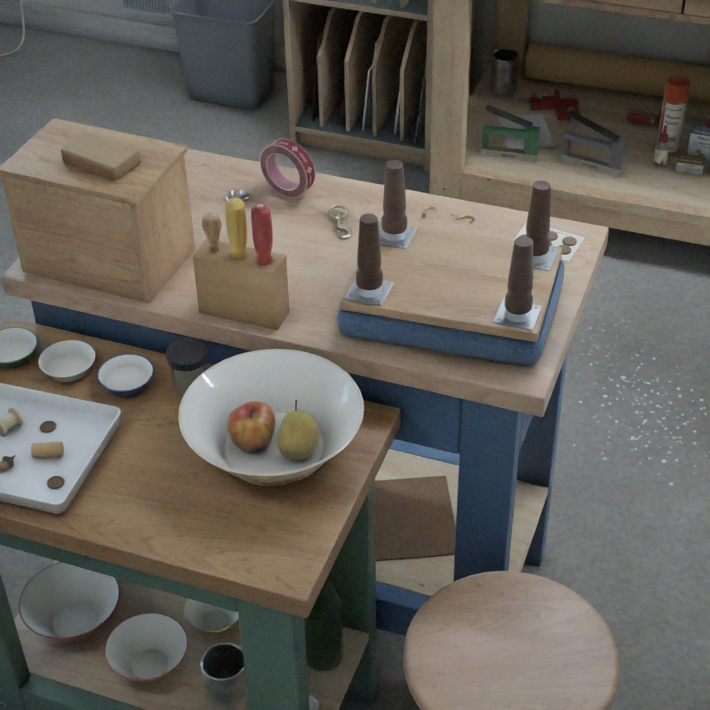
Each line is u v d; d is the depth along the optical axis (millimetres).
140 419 2059
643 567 2773
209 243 2049
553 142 3655
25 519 1906
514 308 1969
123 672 2289
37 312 2248
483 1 4002
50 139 2153
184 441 2021
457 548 2255
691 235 3428
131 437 2029
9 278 2206
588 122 3475
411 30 3761
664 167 3552
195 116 4179
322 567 1831
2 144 4072
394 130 3936
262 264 2034
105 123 4156
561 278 2121
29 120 4177
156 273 2145
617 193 3463
